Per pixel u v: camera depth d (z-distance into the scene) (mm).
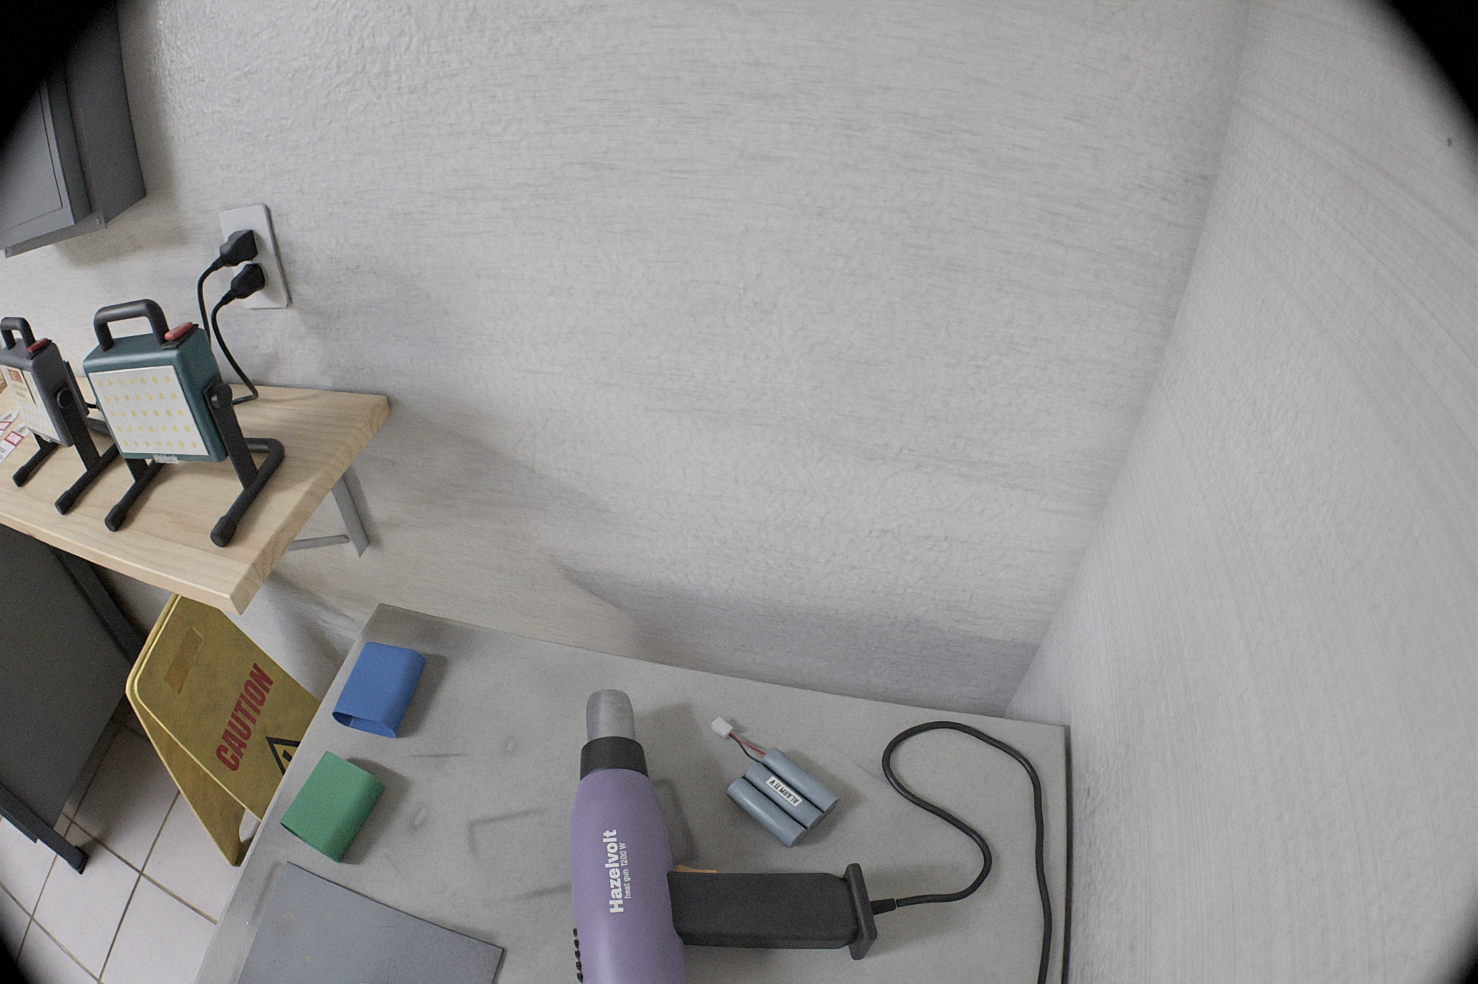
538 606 897
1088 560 659
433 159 517
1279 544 325
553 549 818
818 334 578
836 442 648
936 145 452
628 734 557
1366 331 247
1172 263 465
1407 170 194
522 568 852
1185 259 459
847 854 537
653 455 697
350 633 1059
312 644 1122
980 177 461
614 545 793
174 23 411
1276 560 326
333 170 530
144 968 938
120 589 1236
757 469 686
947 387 587
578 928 440
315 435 652
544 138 496
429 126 496
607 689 580
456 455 746
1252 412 368
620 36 431
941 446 628
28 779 950
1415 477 210
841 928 445
